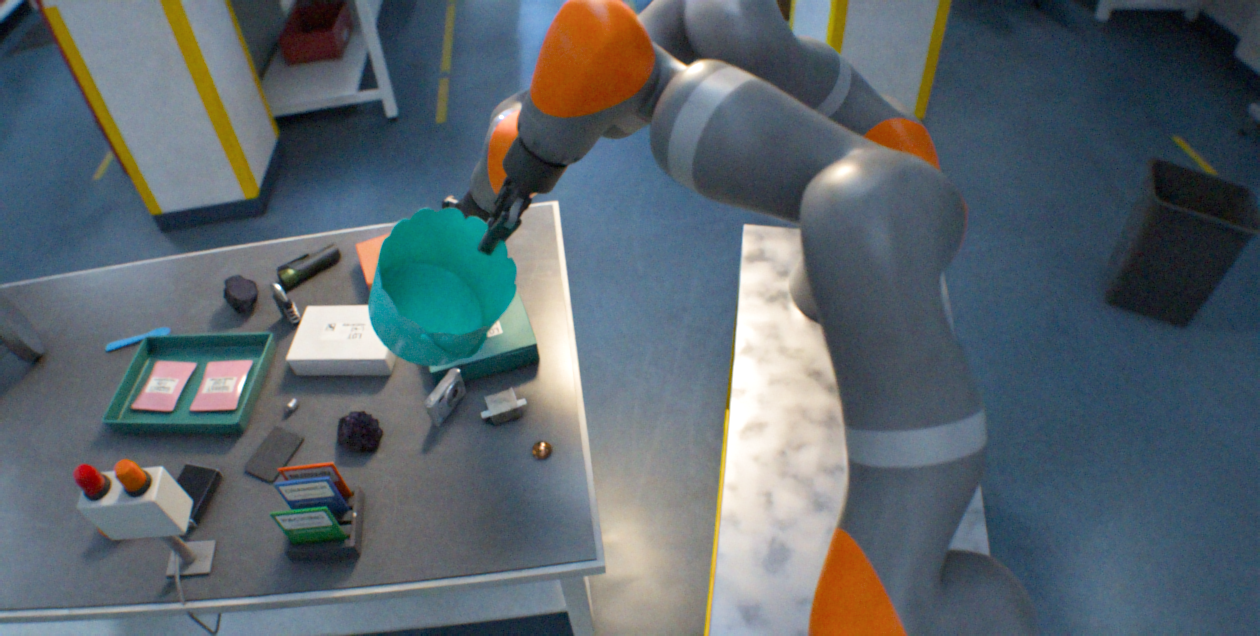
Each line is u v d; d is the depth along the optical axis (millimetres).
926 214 602
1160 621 1752
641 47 822
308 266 1573
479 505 1195
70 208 3340
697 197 3072
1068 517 1993
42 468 1270
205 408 1340
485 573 1116
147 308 1558
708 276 2750
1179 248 2251
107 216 3263
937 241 611
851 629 654
